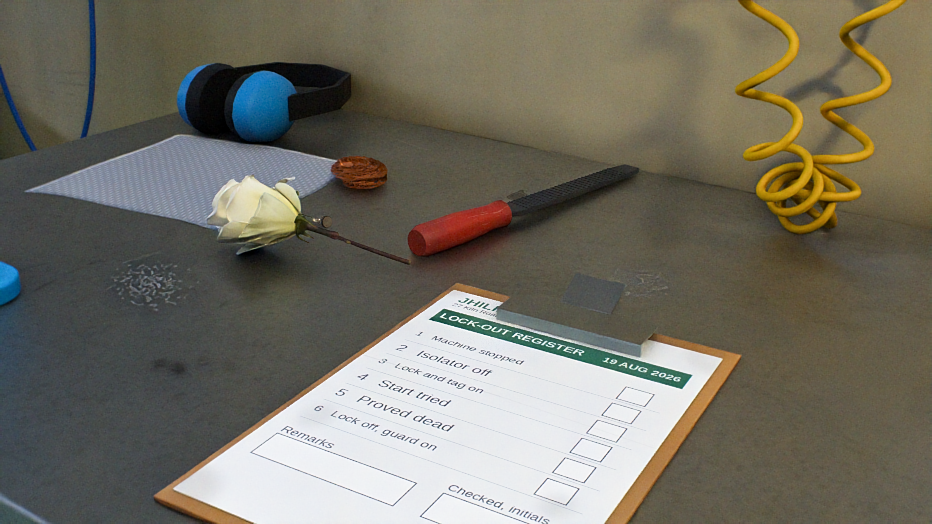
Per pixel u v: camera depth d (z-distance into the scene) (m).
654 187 1.031
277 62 1.290
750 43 0.989
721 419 0.634
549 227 0.926
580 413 0.629
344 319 0.751
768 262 0.861
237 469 0.570
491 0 1.133
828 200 0.891
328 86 1.181
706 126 1.041
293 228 0.841
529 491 0.556
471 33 1.162
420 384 0.658
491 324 0.738
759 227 0.935
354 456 0.583
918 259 0.872
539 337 0.721
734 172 1.040
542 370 0.678
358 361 0.685
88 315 0.750
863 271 0.847
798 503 0.557
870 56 0.895
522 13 1.117
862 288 0.816
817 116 0.976
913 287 0.819
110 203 0.962
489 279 0.820
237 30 1.364
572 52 1.099
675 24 1.025
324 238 0.893
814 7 0.946
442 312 0.754
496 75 1.161
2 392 0.649
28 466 0.577
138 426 0.616
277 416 0.621
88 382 0.662
